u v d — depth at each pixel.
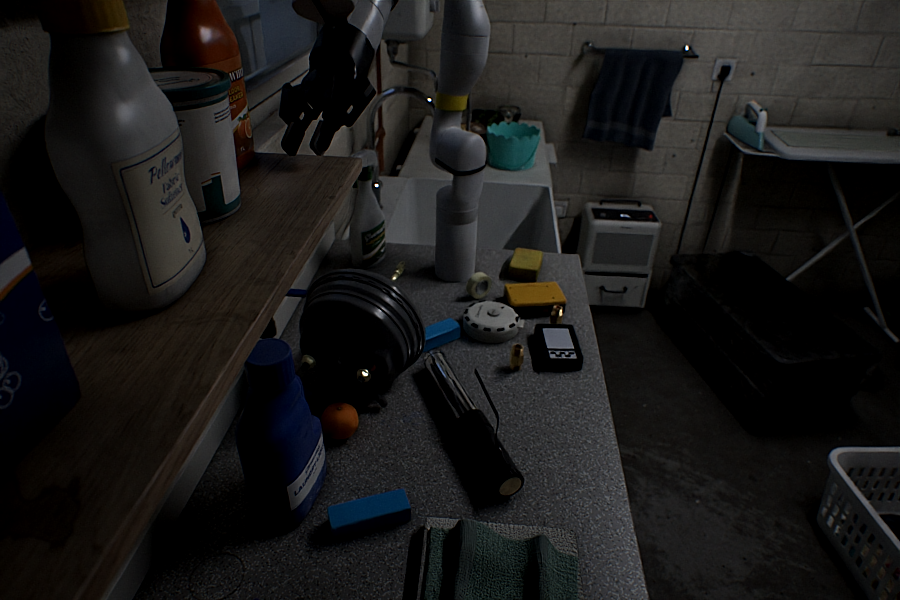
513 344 1.147
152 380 0.378
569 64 2.552
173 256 0.439
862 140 2.413
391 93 1.583
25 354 0.314
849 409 2.343
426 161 2.176
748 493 1.978
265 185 0.664
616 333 2.757
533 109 2.669
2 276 0.295
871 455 1.806
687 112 2.611
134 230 0.407
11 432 0.310
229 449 0.901
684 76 2.533
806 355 2.057
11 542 0.278
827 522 1.825
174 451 0.330
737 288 2.439
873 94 2.502
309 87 0.733
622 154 2.739
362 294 0.912
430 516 0.807
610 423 0.967
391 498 0.795
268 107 1.177
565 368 1.079
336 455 0.896
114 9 0.367
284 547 0.760
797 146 2.329
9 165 0.496
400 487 0.848
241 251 0.529
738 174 2.736
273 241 0.547
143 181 0.398
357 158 0.747
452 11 1.074
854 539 1.707
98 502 0.297
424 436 0.934
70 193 0.385
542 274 1.381
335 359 0.955
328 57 0.732
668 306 2.738
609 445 0.926
